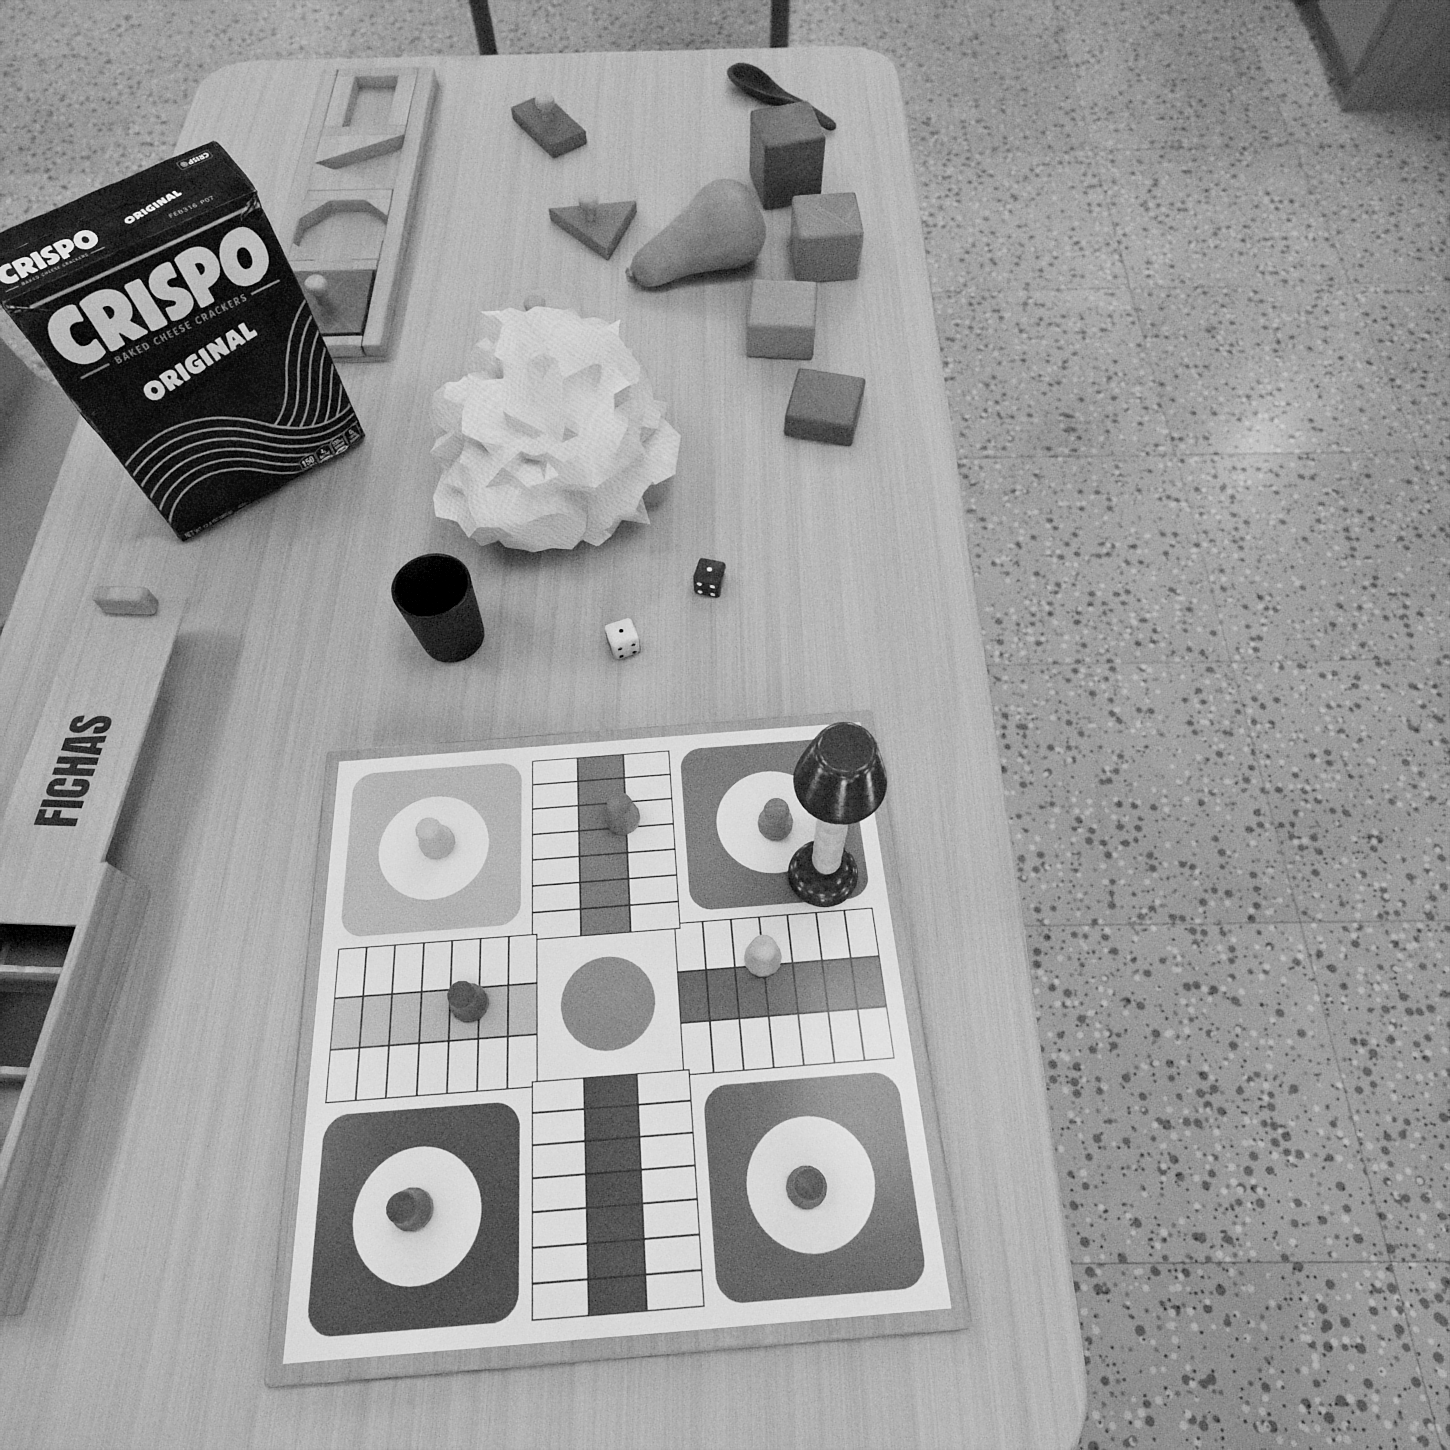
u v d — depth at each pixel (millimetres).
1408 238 1918
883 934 609
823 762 477
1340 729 1467
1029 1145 567
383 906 624
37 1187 547
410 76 990
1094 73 2164
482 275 889
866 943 607
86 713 649
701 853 635
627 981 600
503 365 672
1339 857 1382
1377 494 1653
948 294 1877
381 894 627
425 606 712
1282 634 1539
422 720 695
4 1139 574
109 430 668
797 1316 522
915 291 868
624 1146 560
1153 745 1462
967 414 1747
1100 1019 1294
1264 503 1649
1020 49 2207
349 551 759
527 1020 592
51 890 596
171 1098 588
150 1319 539
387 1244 541
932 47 2218
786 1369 522
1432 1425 1097
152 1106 587
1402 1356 1125
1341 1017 1288
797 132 872
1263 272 1886
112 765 632
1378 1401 1107
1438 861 1376
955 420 1741
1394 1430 1095
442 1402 519
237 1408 520
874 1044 581
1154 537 1624
